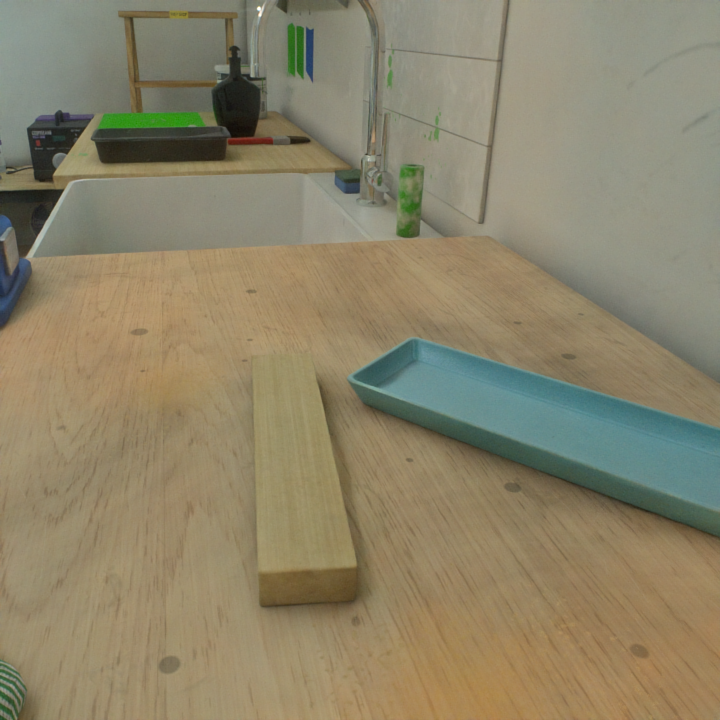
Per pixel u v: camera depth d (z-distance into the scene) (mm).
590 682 274
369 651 287
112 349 551
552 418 450
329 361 535
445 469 406
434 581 324
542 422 446
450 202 999
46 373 513
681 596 316
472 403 467
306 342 567
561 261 736
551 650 288
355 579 306
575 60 683
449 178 996
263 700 266
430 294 671
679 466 401
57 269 729
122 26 3137
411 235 990
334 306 640
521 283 702
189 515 366
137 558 336
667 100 562
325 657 284
